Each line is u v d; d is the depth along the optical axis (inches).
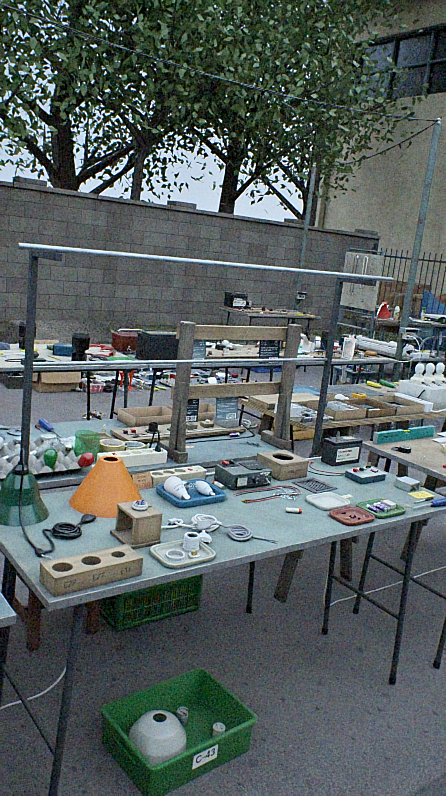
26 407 74.31
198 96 394.20
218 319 436.32
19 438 89.83
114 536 68.90
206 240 416.30
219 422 112.44
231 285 435.90
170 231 399.85
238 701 83.67
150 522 67.33
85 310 379.90
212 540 70.80
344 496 88.24
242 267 79.48
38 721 67.79
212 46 395.36
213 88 391.17
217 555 67.53
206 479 88.77
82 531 69.46
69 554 64.28
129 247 386.58
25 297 357.79
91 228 370.27
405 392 133.67
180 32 356.65
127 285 391.68
